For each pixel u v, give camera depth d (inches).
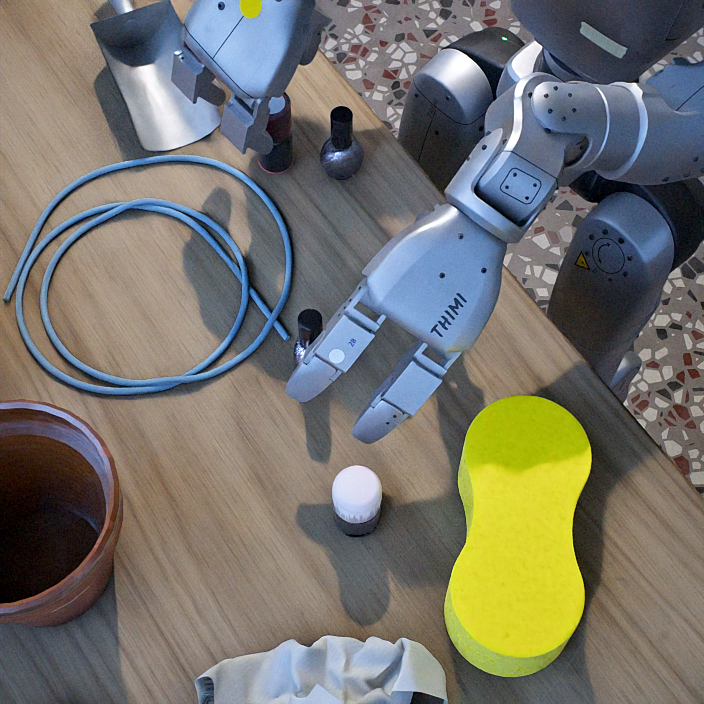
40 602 28.02
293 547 33.84
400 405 32.53
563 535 31.71
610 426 35.58
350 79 81.91
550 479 32.43
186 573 33.48
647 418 70.32
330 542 33.91
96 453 30.38
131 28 41.38
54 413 30.24
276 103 37.23
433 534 34.02
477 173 30.74
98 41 40.99
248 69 33.28
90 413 35.72
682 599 33.18
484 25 84.17
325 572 33.51
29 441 31.38
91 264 38.11
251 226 38.78
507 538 31.68
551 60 41.71
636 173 33.48
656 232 43.27
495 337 36.94
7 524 33.59
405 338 36.92
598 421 35.65
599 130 31.99
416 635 32.70
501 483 32.38
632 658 32.43
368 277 31.15
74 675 32.18
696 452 69.34
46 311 37.12
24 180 39.59
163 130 40.40
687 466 68.94
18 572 33.16
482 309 31.53
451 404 35.89
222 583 33.35
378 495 32.10
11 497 33.01
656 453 35.18
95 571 29.02
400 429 35.51
